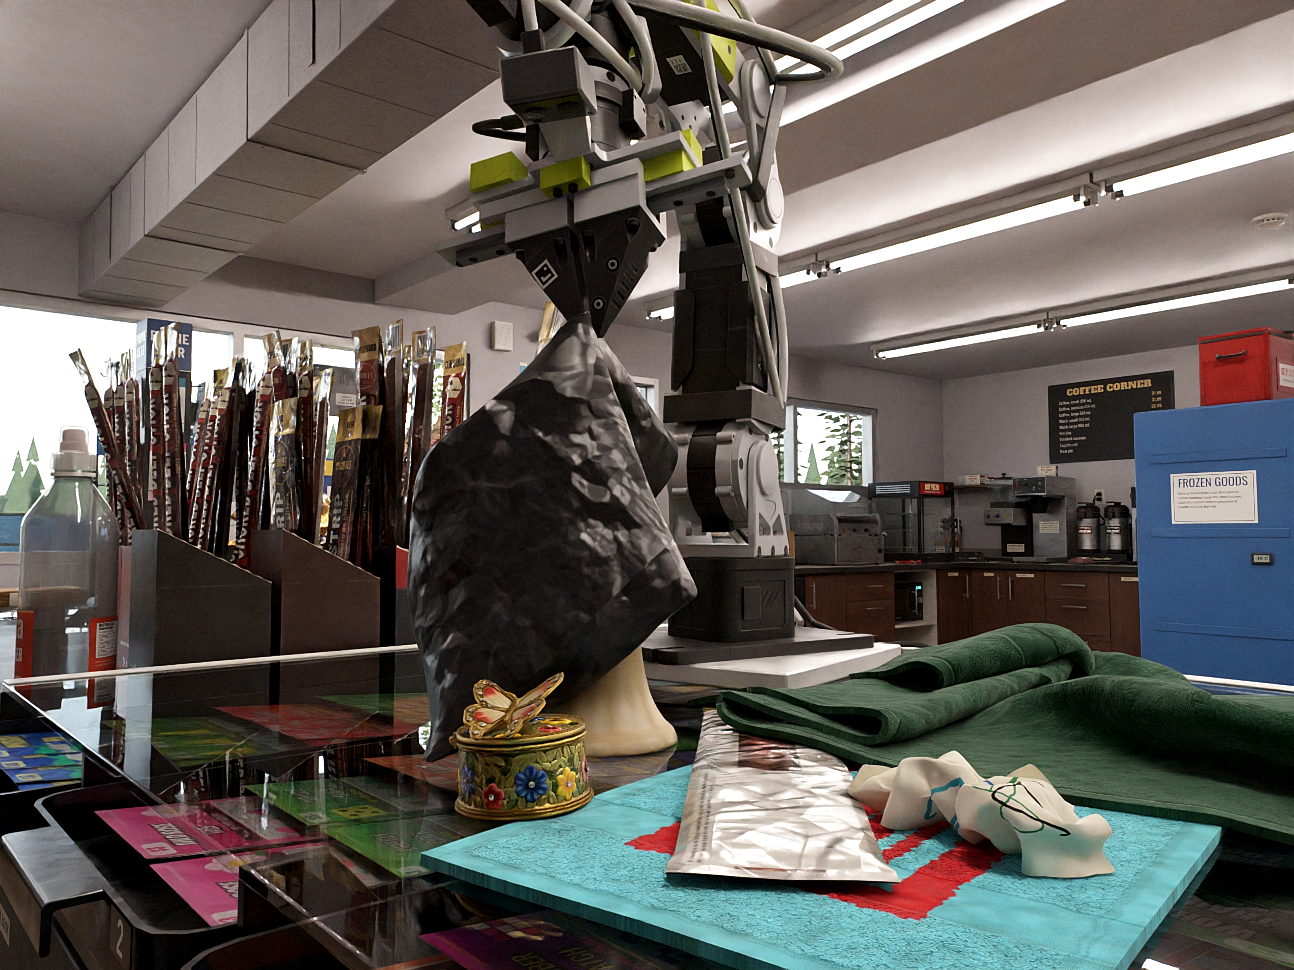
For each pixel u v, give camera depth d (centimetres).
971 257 469.1
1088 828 29.9
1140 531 403.5
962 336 632.6
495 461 50.4
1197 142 332.8
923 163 350.7
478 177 59.8
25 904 39.0
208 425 125.8
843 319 601.1
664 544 48.4
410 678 93.4
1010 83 264.1
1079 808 37.1
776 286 80.6
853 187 374.1
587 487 49.0
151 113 310.1
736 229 74.5
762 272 80.2
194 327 450.8
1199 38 242.3
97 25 258.0
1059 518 730.9
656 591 47.1
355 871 44.0
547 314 72.7
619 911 26.9
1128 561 672.0
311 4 220.0
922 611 723.5
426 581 50.5
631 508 48.7
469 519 49.8
